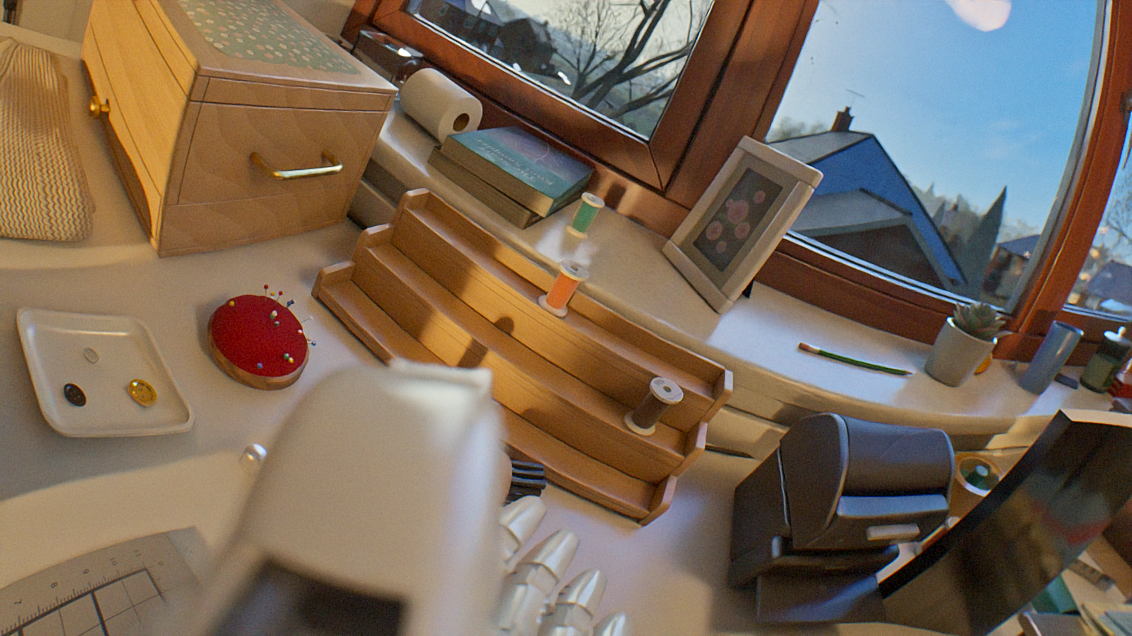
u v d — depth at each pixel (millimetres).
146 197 230
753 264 372
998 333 245
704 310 365
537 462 201
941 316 371
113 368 99
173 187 222
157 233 218
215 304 218
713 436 271
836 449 147
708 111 568
